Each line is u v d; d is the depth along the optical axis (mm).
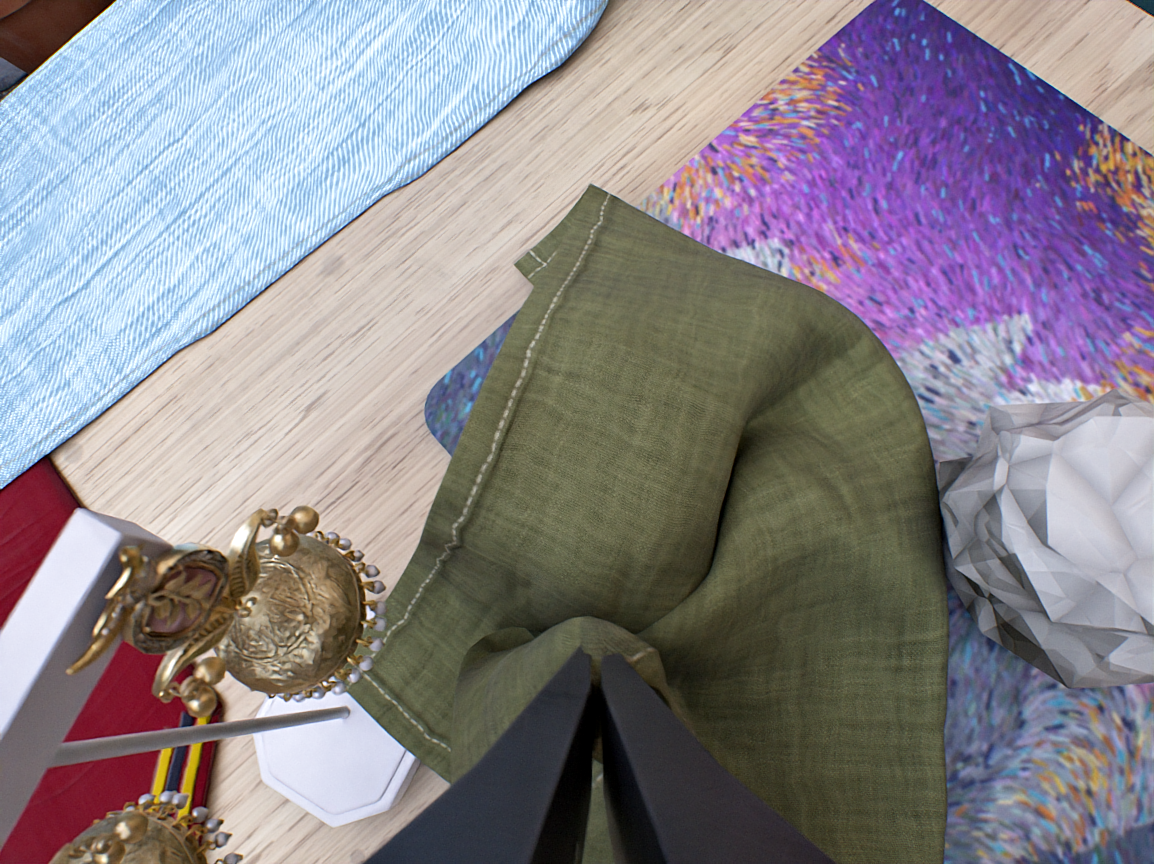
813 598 199
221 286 284
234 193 295
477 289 270
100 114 317
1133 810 197
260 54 312
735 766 210
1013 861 198
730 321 193
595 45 291
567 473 168
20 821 238
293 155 295
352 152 291
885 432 211
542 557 170
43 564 104
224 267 286
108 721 243
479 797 79
